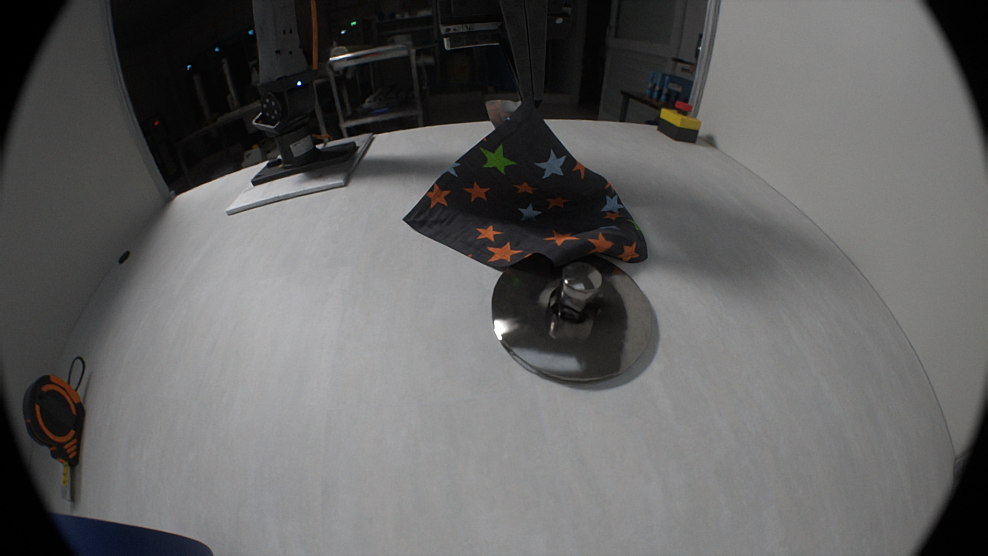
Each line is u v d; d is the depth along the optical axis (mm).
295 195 325
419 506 107
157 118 1933
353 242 249
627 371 157
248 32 2269
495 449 129
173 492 73
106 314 164
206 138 3030
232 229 282
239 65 2916
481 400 148
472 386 154
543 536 96
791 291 195
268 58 235
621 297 187
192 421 114
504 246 239
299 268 226
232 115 1072
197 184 2514
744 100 379
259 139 1731
